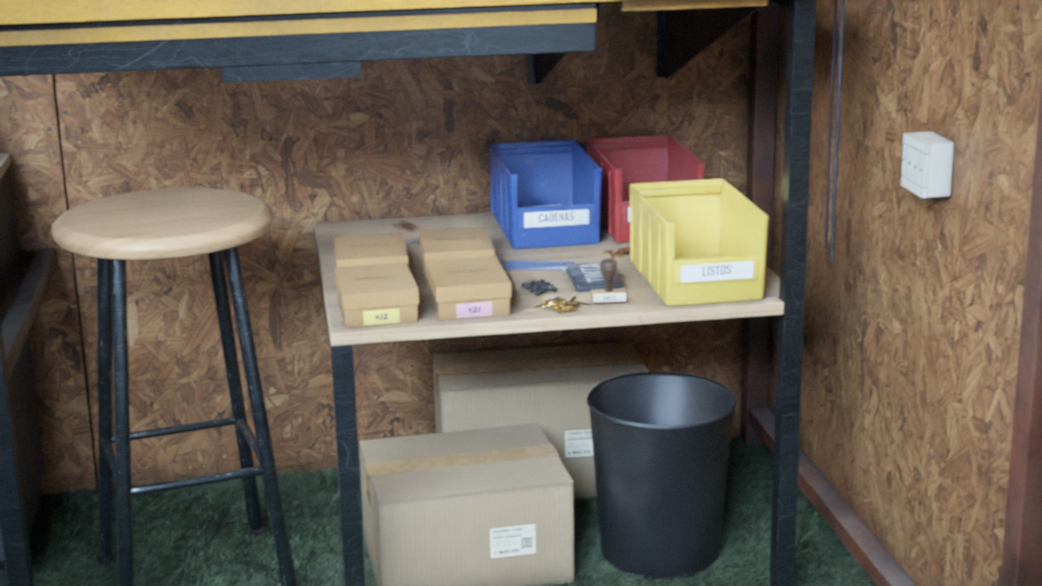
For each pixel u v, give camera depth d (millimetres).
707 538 2474
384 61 2684
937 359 2159
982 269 2001
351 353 2197
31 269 2568
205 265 2740
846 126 2445
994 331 1979
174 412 2810
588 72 2746
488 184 2777
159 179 2683
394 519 2374
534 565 2447
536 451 2525
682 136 2808
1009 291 1930
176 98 2647
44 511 2746
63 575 2514
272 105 2676
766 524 2653
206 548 2605
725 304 2274
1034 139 1841
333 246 2600
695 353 2937
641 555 2462
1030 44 1835
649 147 2778
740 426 2992
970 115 2006
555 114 2759
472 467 2471
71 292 2716
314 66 2061
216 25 2023
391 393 2864
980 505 2053
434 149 2743
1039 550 1868
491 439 2577
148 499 2777
